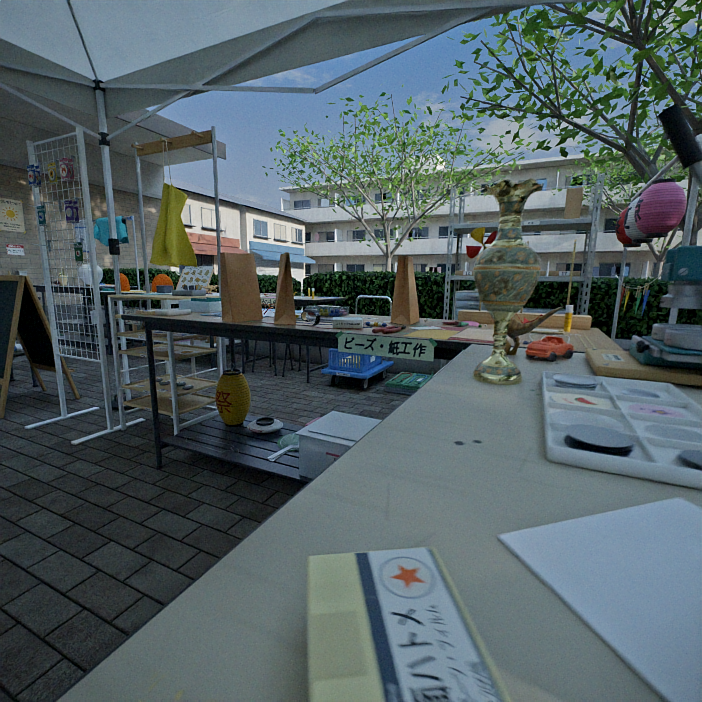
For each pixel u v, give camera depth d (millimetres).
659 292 2709
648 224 1787
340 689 119
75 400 2718
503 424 440
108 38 2009
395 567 169
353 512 269
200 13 1776
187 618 184
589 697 151
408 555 176
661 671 160
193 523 1377
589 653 169
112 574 1135
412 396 541
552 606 194
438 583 160
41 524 1359
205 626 180
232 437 1827
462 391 570
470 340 1058
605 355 748
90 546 1252
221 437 1825
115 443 2028
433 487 304
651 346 653
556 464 345
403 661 127
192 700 148
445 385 601
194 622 182
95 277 2017
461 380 633
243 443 1766
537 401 527
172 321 1517
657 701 150
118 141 5950
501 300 591
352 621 142
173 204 2182
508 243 582
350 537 243
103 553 1221
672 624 182
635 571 215
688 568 218
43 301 4752
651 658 165
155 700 148
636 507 276
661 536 245
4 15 1804
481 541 241
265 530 249
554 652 169
